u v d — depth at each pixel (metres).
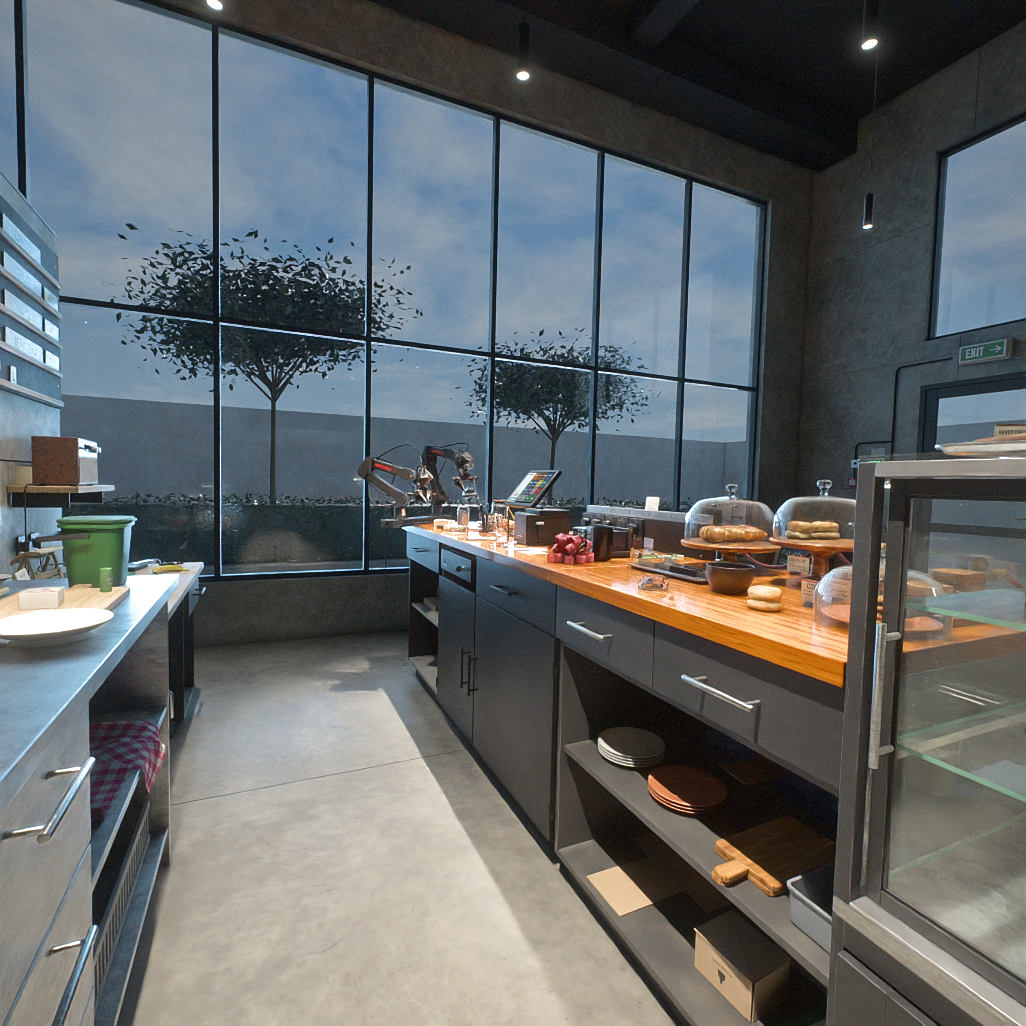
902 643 0.763
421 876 1.668
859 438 5.598
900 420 5.238
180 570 2.577
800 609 1.150
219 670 3.403
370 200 4.215
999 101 4.535
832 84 5.132
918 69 4.925
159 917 1.489
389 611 4.399
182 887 1.600
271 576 4.083
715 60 4.807
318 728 2.644
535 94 4.658
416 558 3.131
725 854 1.148
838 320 5.802
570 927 1.490
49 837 0.558
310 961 1.365
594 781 1.703
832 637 0.934
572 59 4.495
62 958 0.724
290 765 2.296
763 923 0.992
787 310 6.043
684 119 5.192
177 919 1.484
